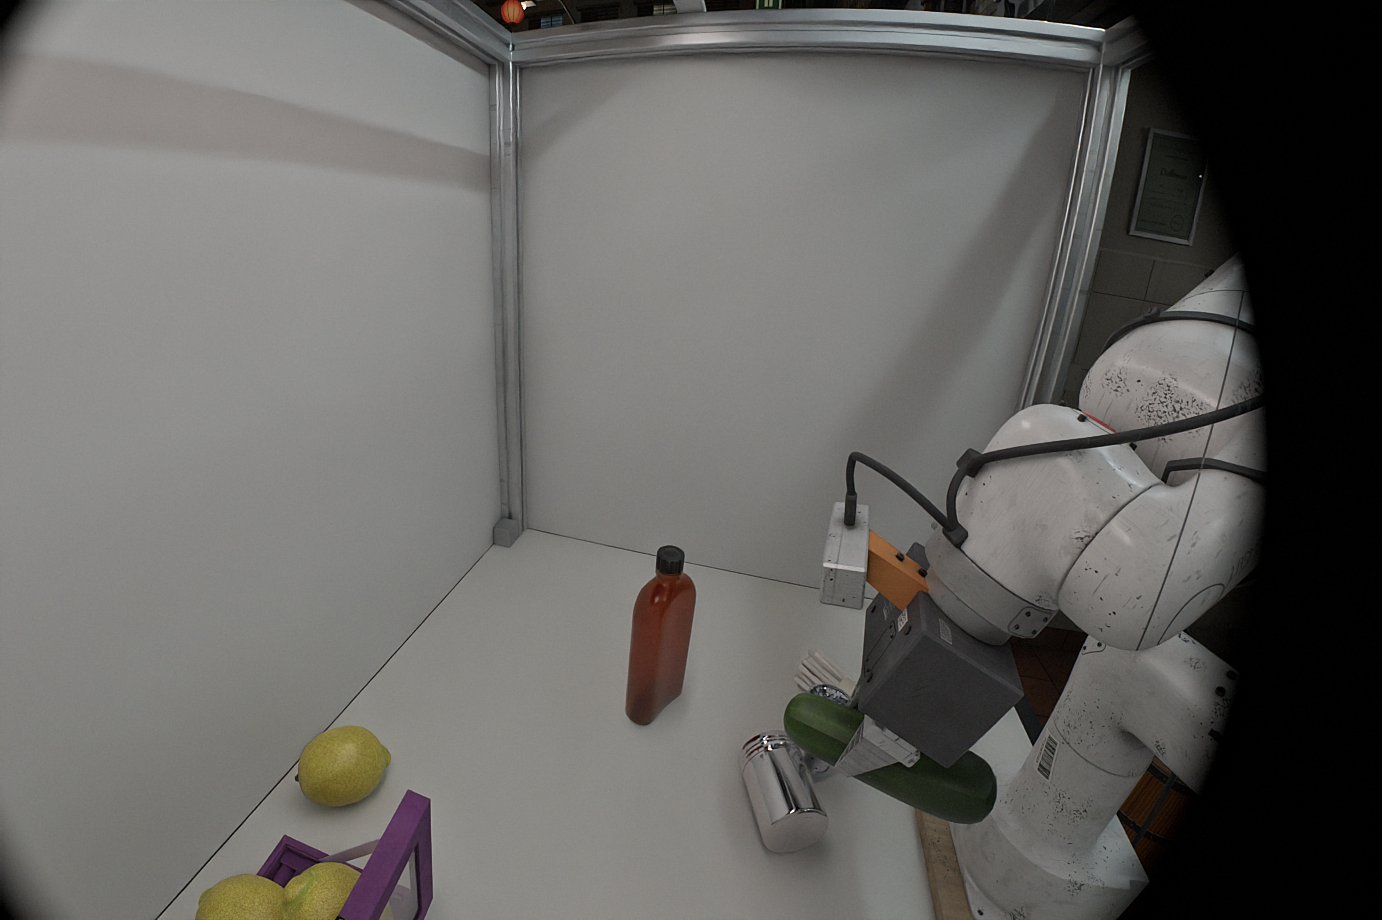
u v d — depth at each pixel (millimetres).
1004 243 589
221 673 430
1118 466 189
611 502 938
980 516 239
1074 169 518
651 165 722
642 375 837
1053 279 568
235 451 424
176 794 388
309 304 482
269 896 333
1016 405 644
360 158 511
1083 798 318
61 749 295
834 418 750
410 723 593
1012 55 491
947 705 245
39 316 264
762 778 472
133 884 346
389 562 666
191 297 364
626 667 689
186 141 334
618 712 619
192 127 336
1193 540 158
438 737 578
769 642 732
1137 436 178
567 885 432
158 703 370
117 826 335
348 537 583
